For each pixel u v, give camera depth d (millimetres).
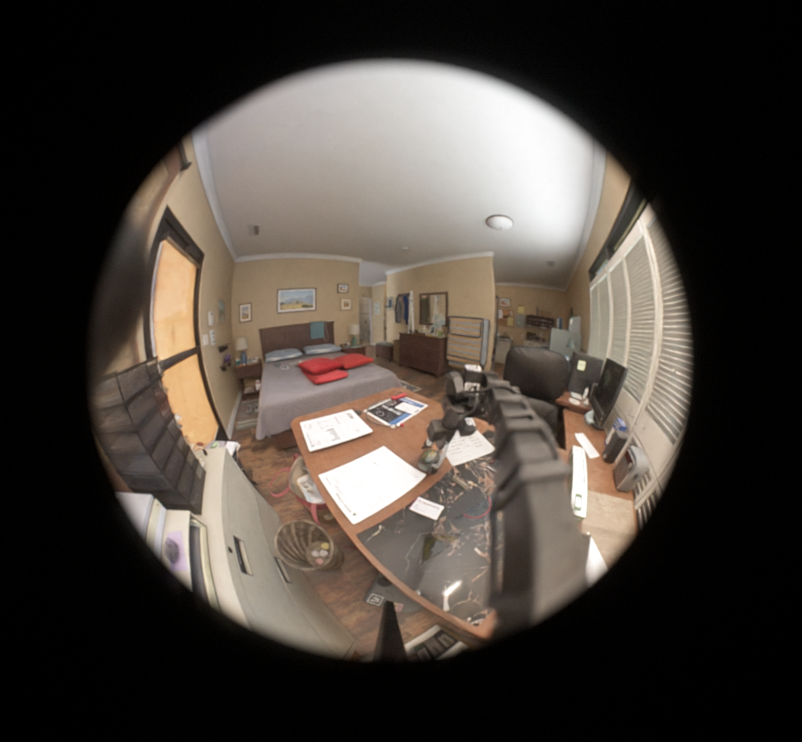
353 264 3473
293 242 2064
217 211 481
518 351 784
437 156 519
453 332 3096
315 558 373
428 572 129
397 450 604
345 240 2399
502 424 167
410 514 320
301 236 1930
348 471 470
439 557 169
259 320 2503
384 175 843
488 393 275
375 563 165
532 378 713
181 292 459
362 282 6342
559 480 52
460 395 320
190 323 688
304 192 911
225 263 1342
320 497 701
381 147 463
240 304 2143
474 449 560
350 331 3519
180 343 534
